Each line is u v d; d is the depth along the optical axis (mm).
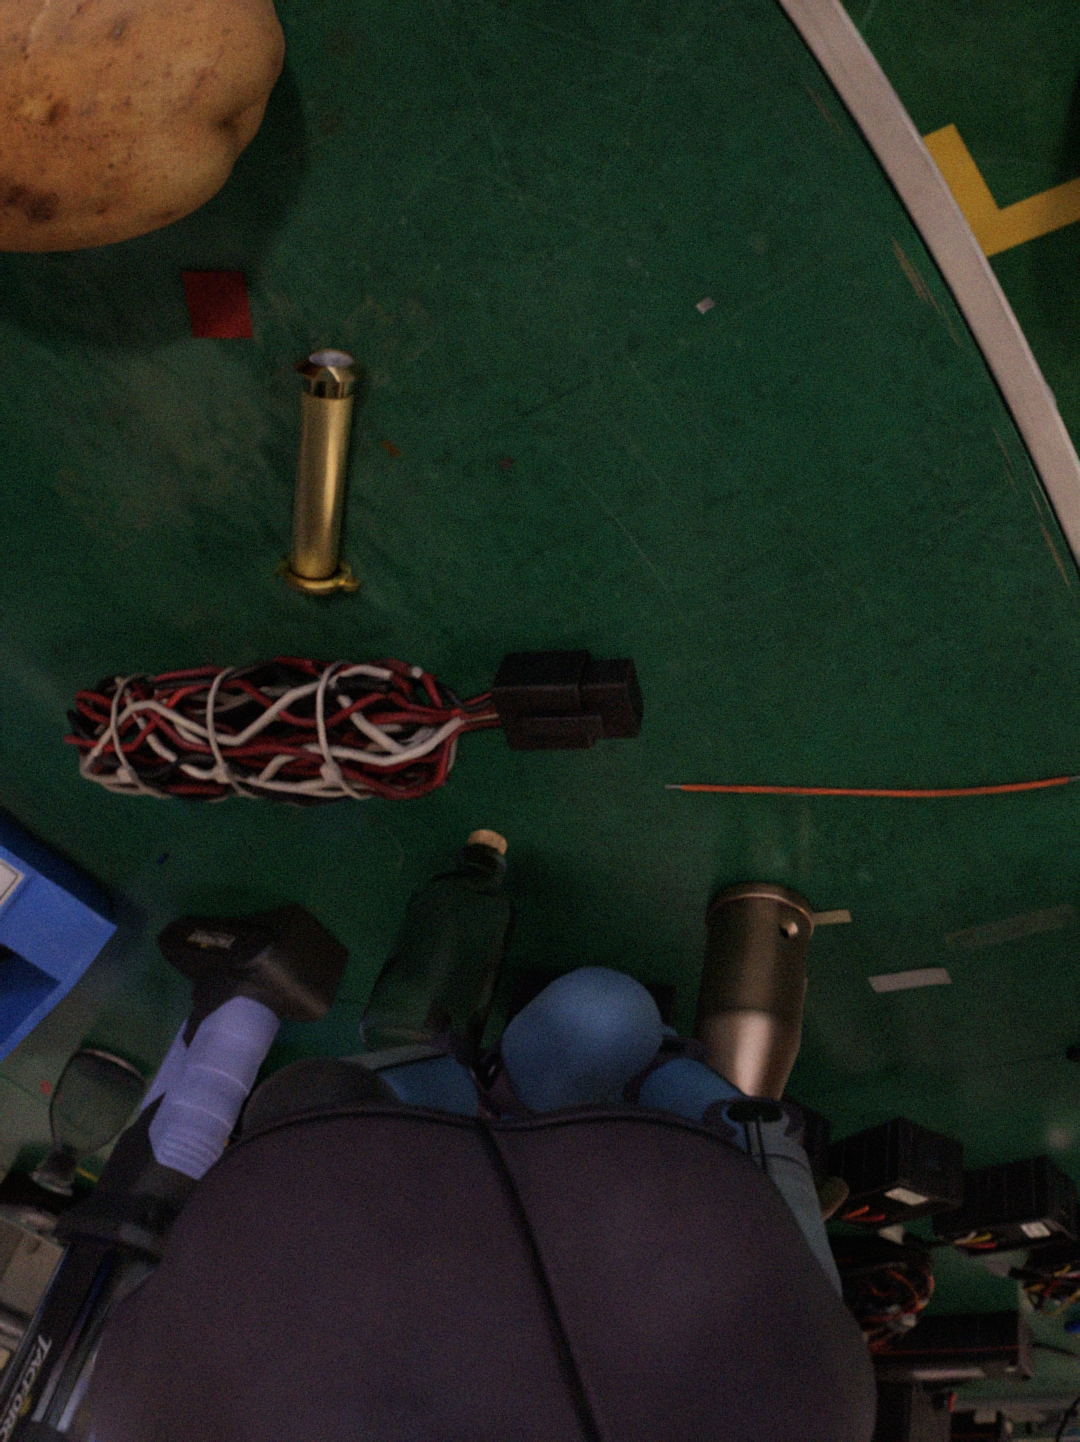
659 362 250
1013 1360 671
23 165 172
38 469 315
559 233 230
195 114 178
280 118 220
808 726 325
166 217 202
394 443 283
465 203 229
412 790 335
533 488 285
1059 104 747
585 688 310
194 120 179
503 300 246
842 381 242
